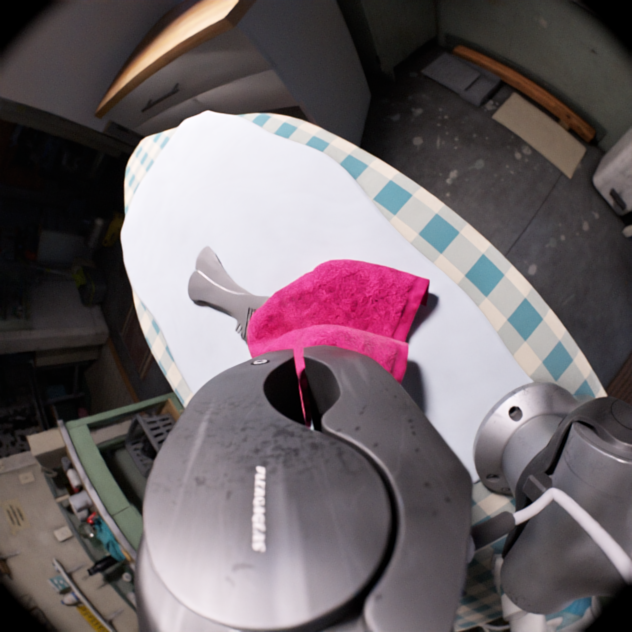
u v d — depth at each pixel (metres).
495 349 0.161
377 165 0.192
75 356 1.911
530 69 0.524
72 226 1.905
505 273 0.157
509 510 0.146
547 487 0.068
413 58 0.890
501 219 0.832
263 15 0.284
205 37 0.274
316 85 0.574
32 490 0.595
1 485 0.413
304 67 0.490
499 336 0.161
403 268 0.187
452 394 0.174
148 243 0.318
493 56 0.621
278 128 0.230
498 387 0.159
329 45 0.534
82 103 0.547
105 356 2.121
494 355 0.161
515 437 0.130
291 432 0.051
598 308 0.645
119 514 0.689
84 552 0.587
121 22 0.339
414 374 0.186
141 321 0.327
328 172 0.208
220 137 0.262
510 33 0.408
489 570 0.142
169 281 0.295
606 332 0.624
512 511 0.144
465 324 0.170
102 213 1.720
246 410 0.060
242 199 0.246
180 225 0.286
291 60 0.436
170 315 0.294
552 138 0.657
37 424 1.670
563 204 0.693
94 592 0.412
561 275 0.729
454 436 0.173
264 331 0.206
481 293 0.166
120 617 0.378
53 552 0.421
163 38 0.324
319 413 0.104
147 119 0.611
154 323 0.312
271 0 0.266
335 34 0.530
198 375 0.276
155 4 0.359
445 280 0.175
